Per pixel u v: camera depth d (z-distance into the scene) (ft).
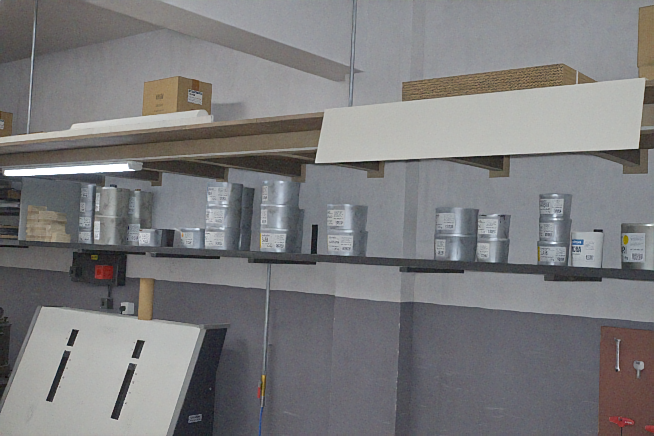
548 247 10.788
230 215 13.859
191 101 14.775
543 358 11.471
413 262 11.172
